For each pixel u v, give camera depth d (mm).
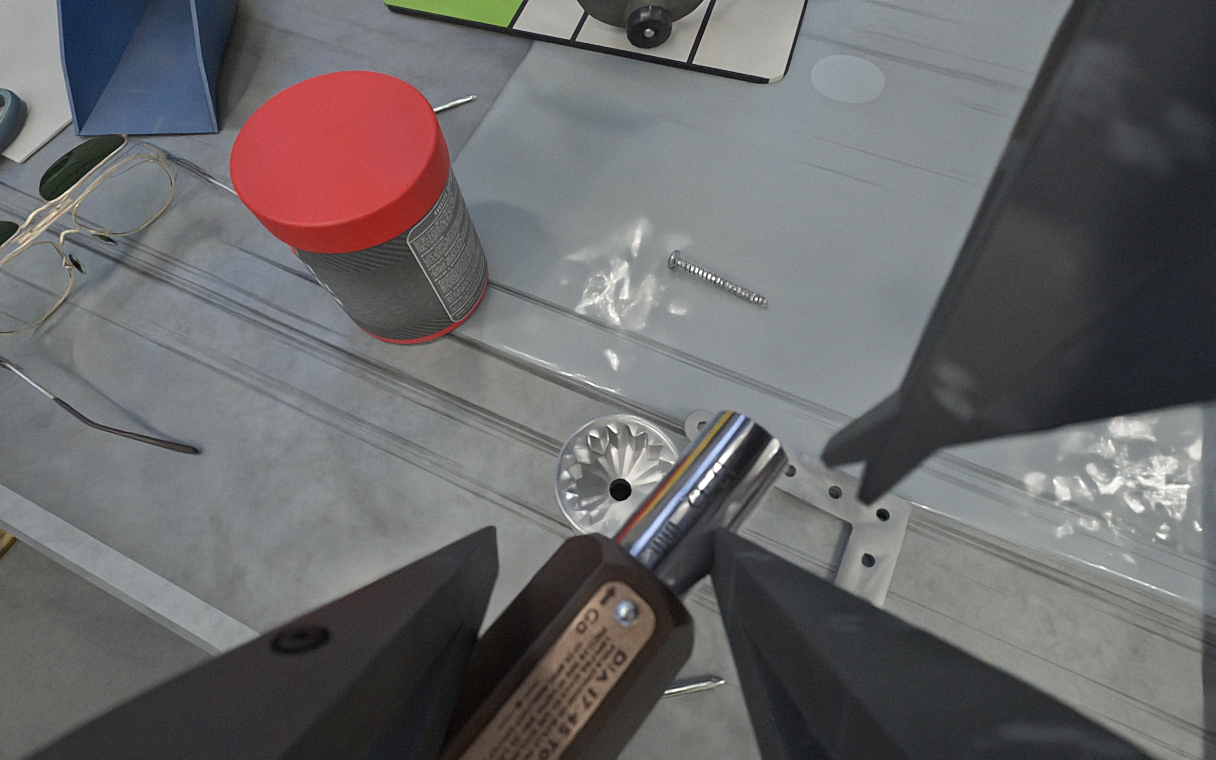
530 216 318
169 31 383
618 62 366
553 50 373
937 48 363
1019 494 248
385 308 252
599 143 338
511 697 84
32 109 362
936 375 51
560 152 336
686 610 96
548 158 335
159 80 367
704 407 268
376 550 246
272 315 296
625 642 89
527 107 352
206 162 342
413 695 80
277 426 271
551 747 83
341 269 226
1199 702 214
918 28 371
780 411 266
